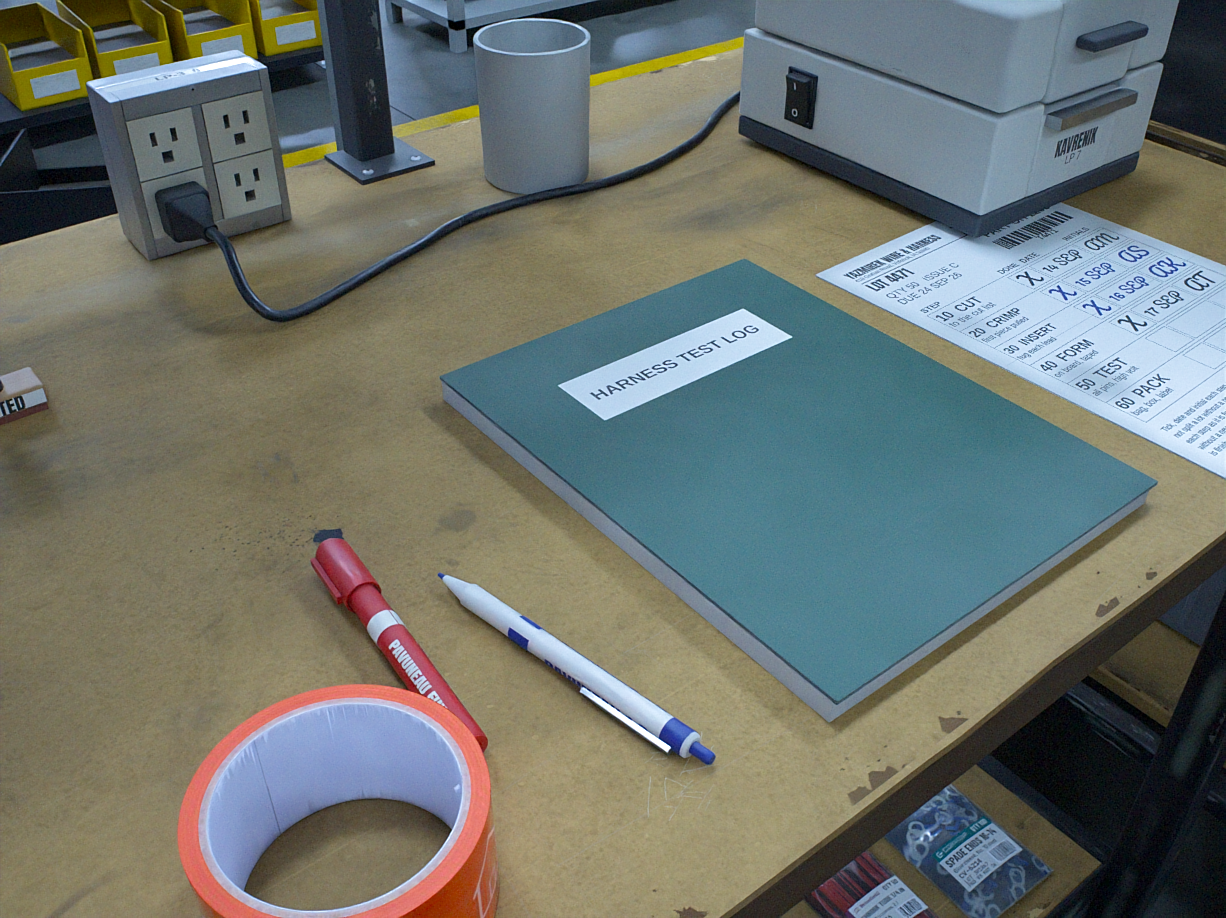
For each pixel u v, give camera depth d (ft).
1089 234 2.577
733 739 1.452
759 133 2.925
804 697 1.497
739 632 1.563
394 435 1.962
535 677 1.532
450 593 1.658
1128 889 3.670
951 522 1.719
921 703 1.499
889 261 2.465
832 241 2.546
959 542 1.683
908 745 1.445
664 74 3.403
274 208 2.572
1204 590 4.339
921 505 1.750
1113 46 2.408
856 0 2.535
